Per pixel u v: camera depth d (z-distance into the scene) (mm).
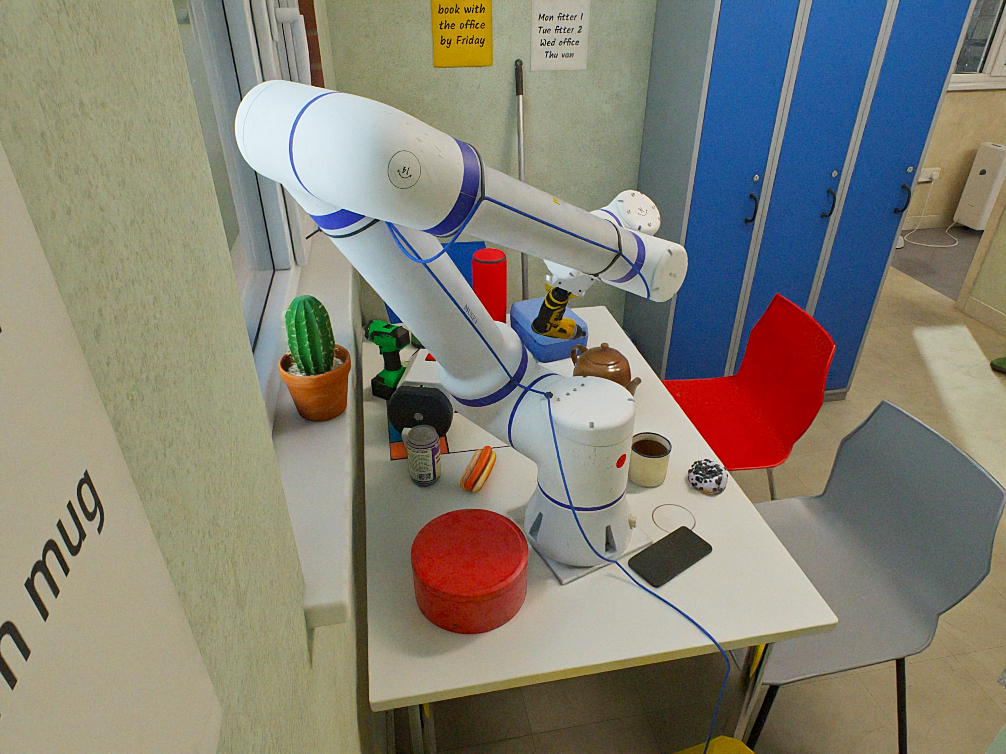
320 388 817
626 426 1049
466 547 1081
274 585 491
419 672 989
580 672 1004
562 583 1127
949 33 2151
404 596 1109
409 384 1449
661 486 1344
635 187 2702
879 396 2947
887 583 1455
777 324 1973
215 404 381
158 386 293
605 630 1051
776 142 2237
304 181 717
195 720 286
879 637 1348
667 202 2430
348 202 691
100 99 261
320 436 826
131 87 296
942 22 2128
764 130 2205
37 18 216
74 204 229
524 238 859
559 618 1071
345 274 1266
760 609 1084
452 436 1488
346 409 877
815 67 2128
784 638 1059
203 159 409
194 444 335
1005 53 4316
